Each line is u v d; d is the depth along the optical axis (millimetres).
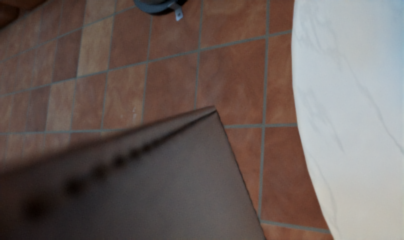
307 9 297
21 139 2366
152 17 1614
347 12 274
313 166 275
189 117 70
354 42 267
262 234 130
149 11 1569
